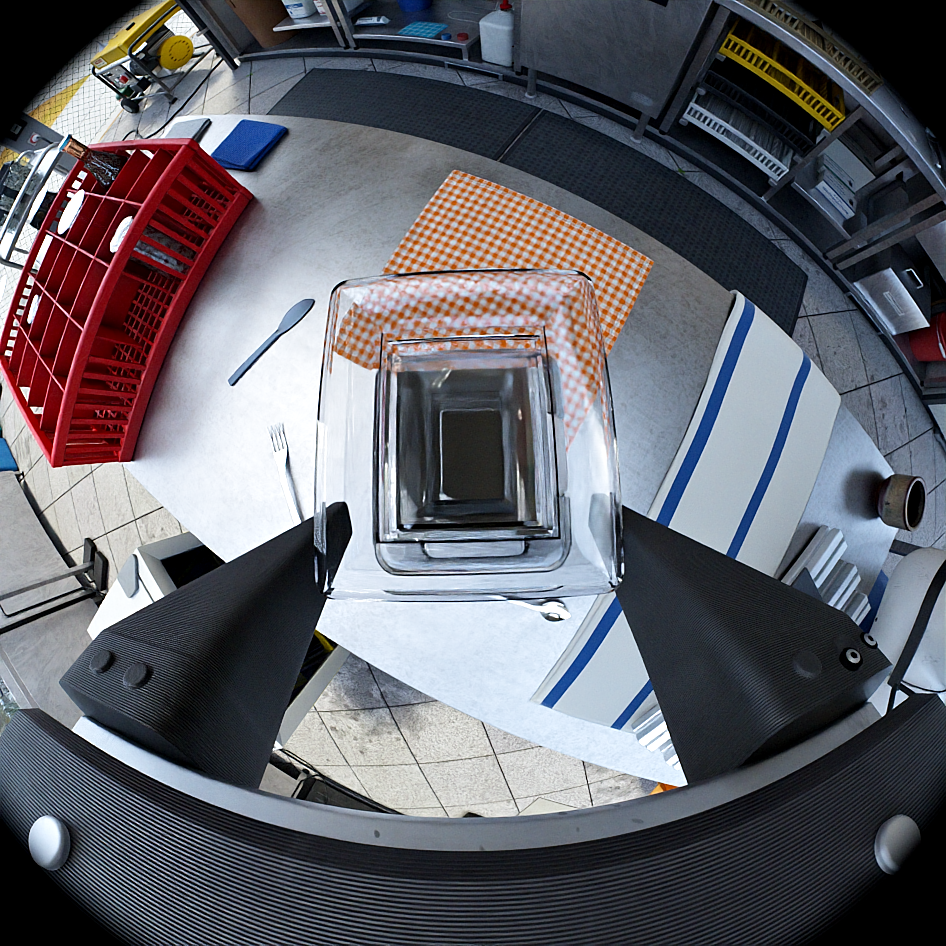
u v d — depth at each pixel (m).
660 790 1.168
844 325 1.095
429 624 0.446
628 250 0.380
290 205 0.406
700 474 0.398
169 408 0.450
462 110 1.144
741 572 0.050
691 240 1.139
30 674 0.774
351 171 0.395
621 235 0.380
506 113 1.132
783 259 1.095
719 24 0.359
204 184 0.382
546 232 0.387
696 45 0.560
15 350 0.322
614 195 1.147
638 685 0.431
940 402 0.858
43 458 1.545
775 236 1.094
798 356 0.363
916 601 0.160
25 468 1.591
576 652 0.431
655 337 0.390
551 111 1.120
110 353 0.402
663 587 0.054
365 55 1.104
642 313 0.389
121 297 0.368
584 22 0.584
